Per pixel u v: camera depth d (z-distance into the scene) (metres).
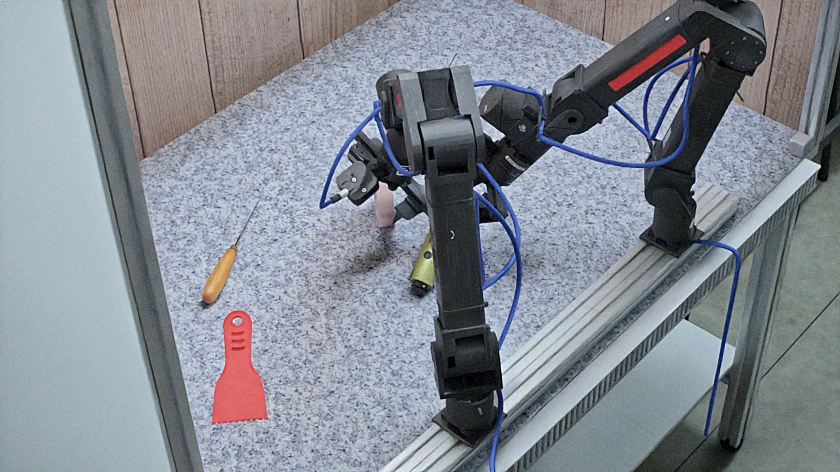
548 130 1.833
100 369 1.195
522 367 1.800
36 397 1.382
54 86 0.950
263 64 2.314
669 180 1.872
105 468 1.344
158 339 1.124
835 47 2.055
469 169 1.573
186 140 2.226
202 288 1.967
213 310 1.933
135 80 2.097
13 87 1.002
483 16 2.481
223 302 1.945
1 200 1.146
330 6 2.379
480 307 1.634
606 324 1.864
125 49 2.051
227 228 2.063
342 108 2.281
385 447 1.743
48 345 1.263
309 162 2.176
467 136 1.563
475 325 1.642
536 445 1.764
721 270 2.002
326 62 2.382
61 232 1.087
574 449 2.414
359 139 1.980
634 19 2.334
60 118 0.971
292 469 1.719
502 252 2.010
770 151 2.175
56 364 1.276
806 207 3.240
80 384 1.257
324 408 1.794
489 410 1.697
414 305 1.933
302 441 1.753
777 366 2.861
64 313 1.184
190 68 2.180
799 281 3.052
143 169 2.173
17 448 1.548
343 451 1.739
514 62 2.370
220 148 2.208
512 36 2.431
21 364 1.357
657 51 1.739
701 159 2.163
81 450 1.369
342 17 2.419
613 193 2.105
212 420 1.779
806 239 3.155
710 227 2.006
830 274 3.066
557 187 2.118
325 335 1.893
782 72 2.169
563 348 1.831
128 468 1.292
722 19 1.675
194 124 2.249
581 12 2.414
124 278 1.047
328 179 1.827
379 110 1.842
